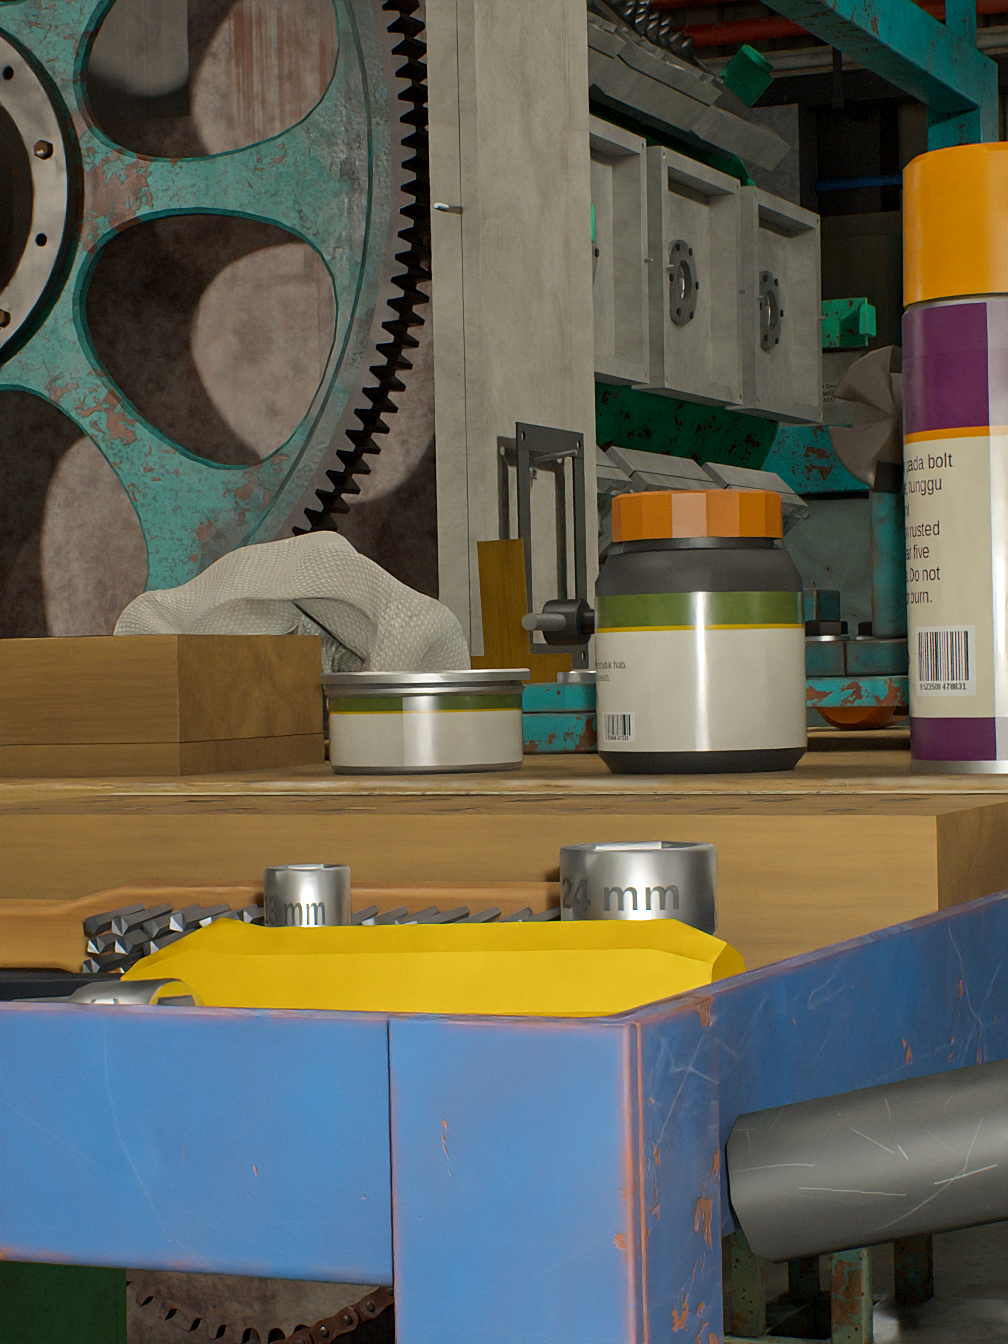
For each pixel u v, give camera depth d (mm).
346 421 3218
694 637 978
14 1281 1666
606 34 4028
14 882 820
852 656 1260
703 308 4417
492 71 3031
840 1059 480
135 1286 3525
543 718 1244
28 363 3402
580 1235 385
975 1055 559
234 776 1057
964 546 938
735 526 987
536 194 3132
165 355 3497
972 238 937
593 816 747
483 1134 391
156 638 1077
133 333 3514
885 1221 412
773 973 450
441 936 547
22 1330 1673
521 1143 388
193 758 1084
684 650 979
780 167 9764
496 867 758
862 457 1198
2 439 3589
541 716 1245
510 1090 389
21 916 767
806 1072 464
